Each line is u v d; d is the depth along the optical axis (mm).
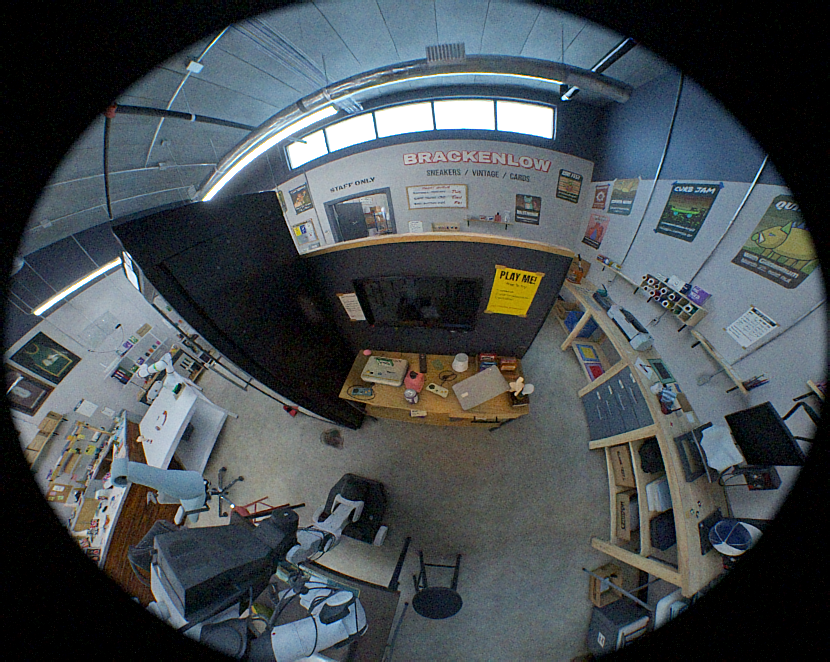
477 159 1222
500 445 1208
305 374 802
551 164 949
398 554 503
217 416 1202
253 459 1065
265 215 380
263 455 1128
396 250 645
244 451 1113
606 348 1503
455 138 982
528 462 1025
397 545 575
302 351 780
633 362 721
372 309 846
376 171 1546
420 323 878
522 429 1277
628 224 742
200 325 275
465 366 1000
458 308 761
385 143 1121
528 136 698
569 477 792
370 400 934
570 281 1660
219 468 851
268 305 546
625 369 797
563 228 1743
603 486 584
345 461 1195
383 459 1220
